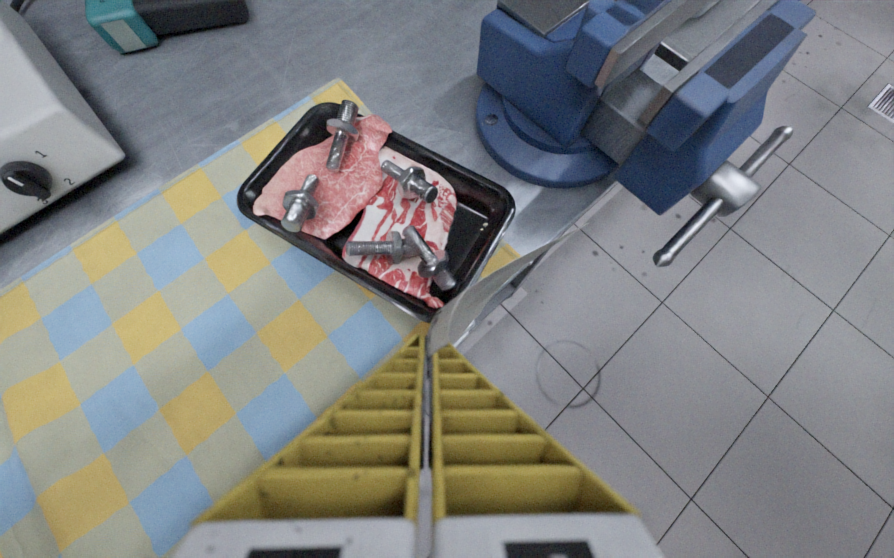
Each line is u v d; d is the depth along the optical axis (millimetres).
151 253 306
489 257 278
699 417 1109
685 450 1079
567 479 65
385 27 393
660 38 231
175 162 335
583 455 1072
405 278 280
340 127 286
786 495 1044
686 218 1328
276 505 63
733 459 1073
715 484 1051
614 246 1289
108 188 326
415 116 355
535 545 50
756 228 1318
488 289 242
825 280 1256
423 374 99
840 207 1350
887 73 1564
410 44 386
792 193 1367
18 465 247
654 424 1102
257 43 384
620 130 275
